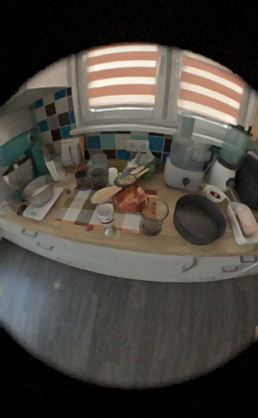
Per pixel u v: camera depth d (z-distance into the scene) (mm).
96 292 1004
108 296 988
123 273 856
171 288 1045
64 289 980
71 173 674
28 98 263
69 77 309
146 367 504
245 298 840
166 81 372
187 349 605
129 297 992
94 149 727
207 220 457
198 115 471
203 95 367
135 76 348
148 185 592
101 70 310
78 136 617
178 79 337
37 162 579
